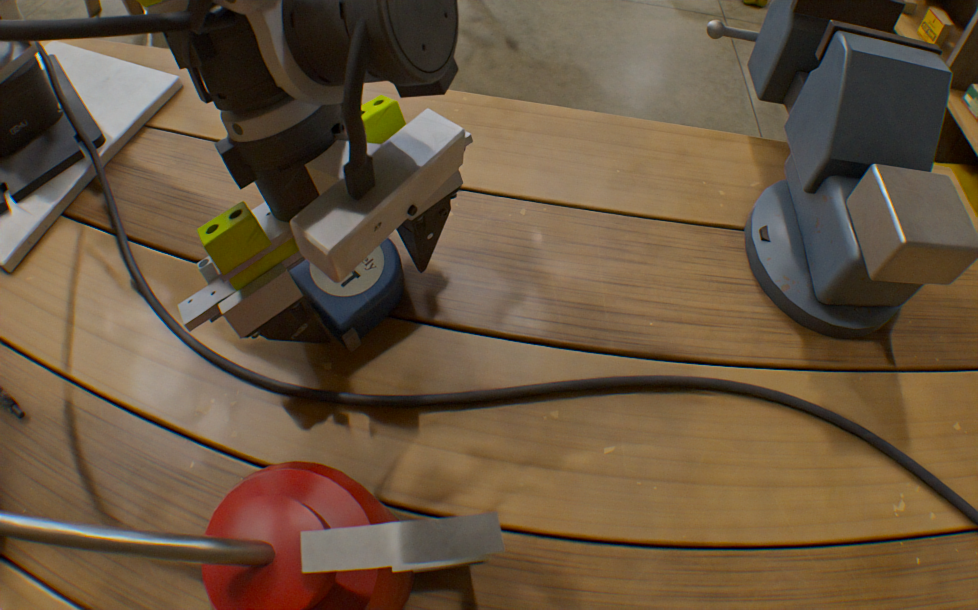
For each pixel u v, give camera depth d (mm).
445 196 323
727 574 215
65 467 225
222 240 228
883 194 271
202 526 220
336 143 257
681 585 213
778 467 260
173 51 208
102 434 246
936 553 204
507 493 254
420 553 132
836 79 324
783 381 303
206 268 259
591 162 451
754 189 434
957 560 198
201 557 116
